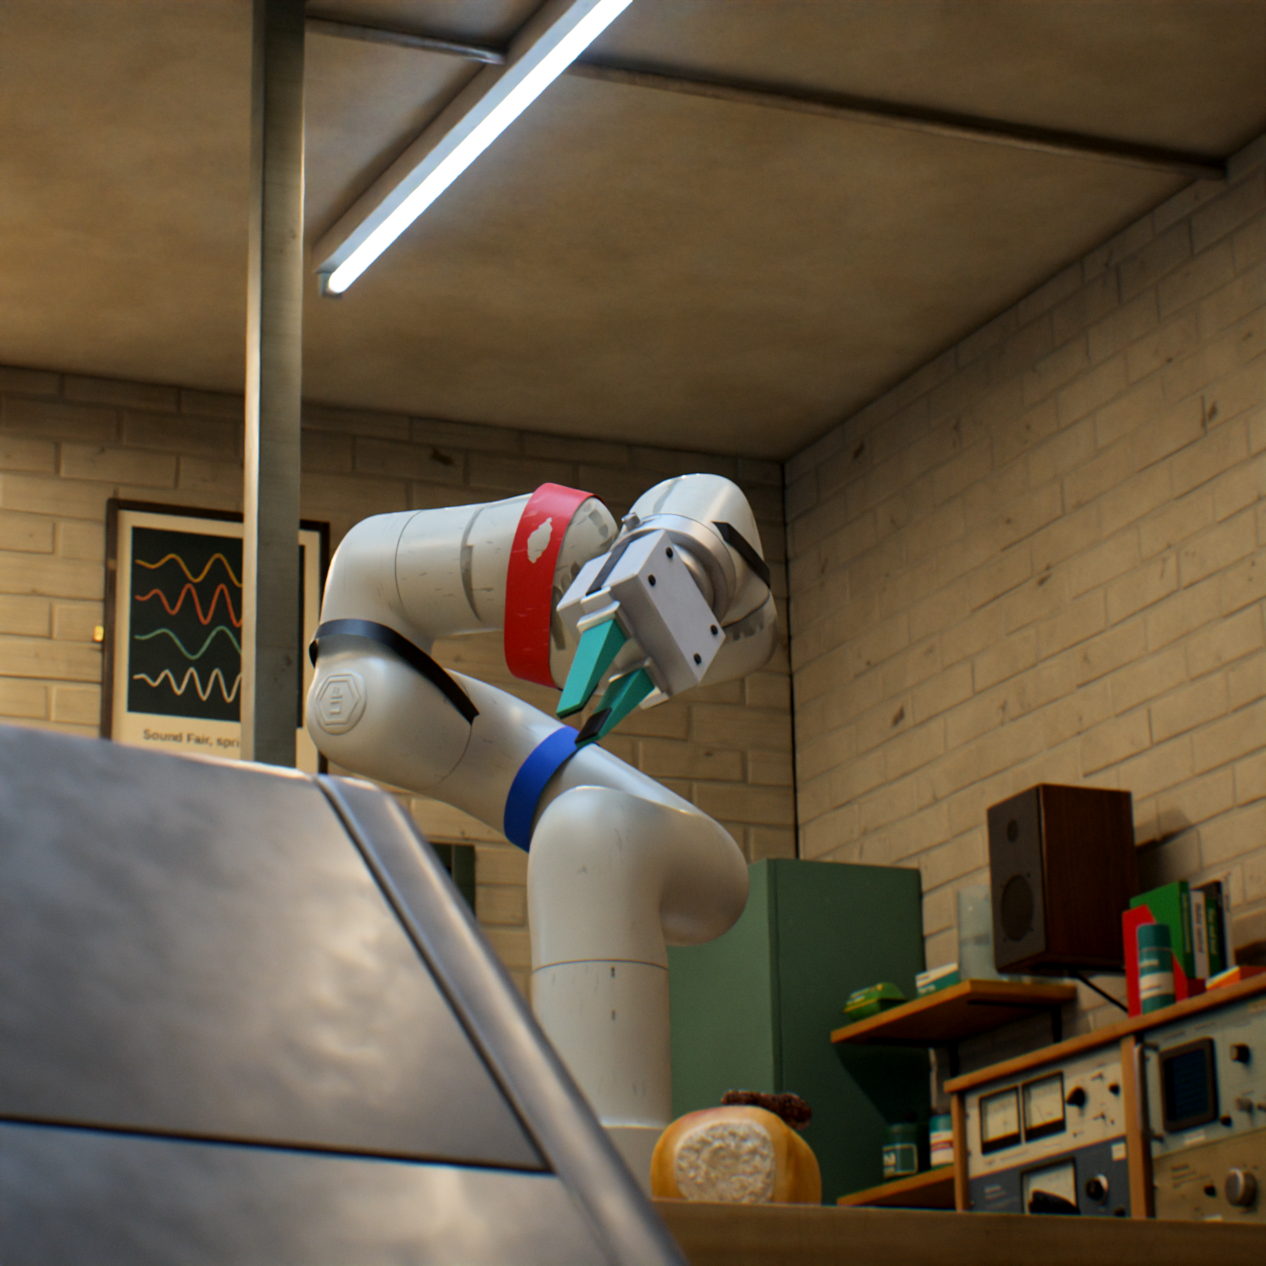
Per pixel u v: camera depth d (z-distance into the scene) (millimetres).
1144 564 6036
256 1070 982
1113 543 6131
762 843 7032
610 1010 2149
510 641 2291
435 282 6416
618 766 2362
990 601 6493
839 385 6927
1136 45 5560
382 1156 976
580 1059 2140
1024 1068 5552
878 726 6815
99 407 6816
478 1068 1035
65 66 5580
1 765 1059
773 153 5919
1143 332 6130
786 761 7111
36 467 6725
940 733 6593
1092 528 6200
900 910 6548
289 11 5264
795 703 7148
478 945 1096
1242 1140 5012
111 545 6709
